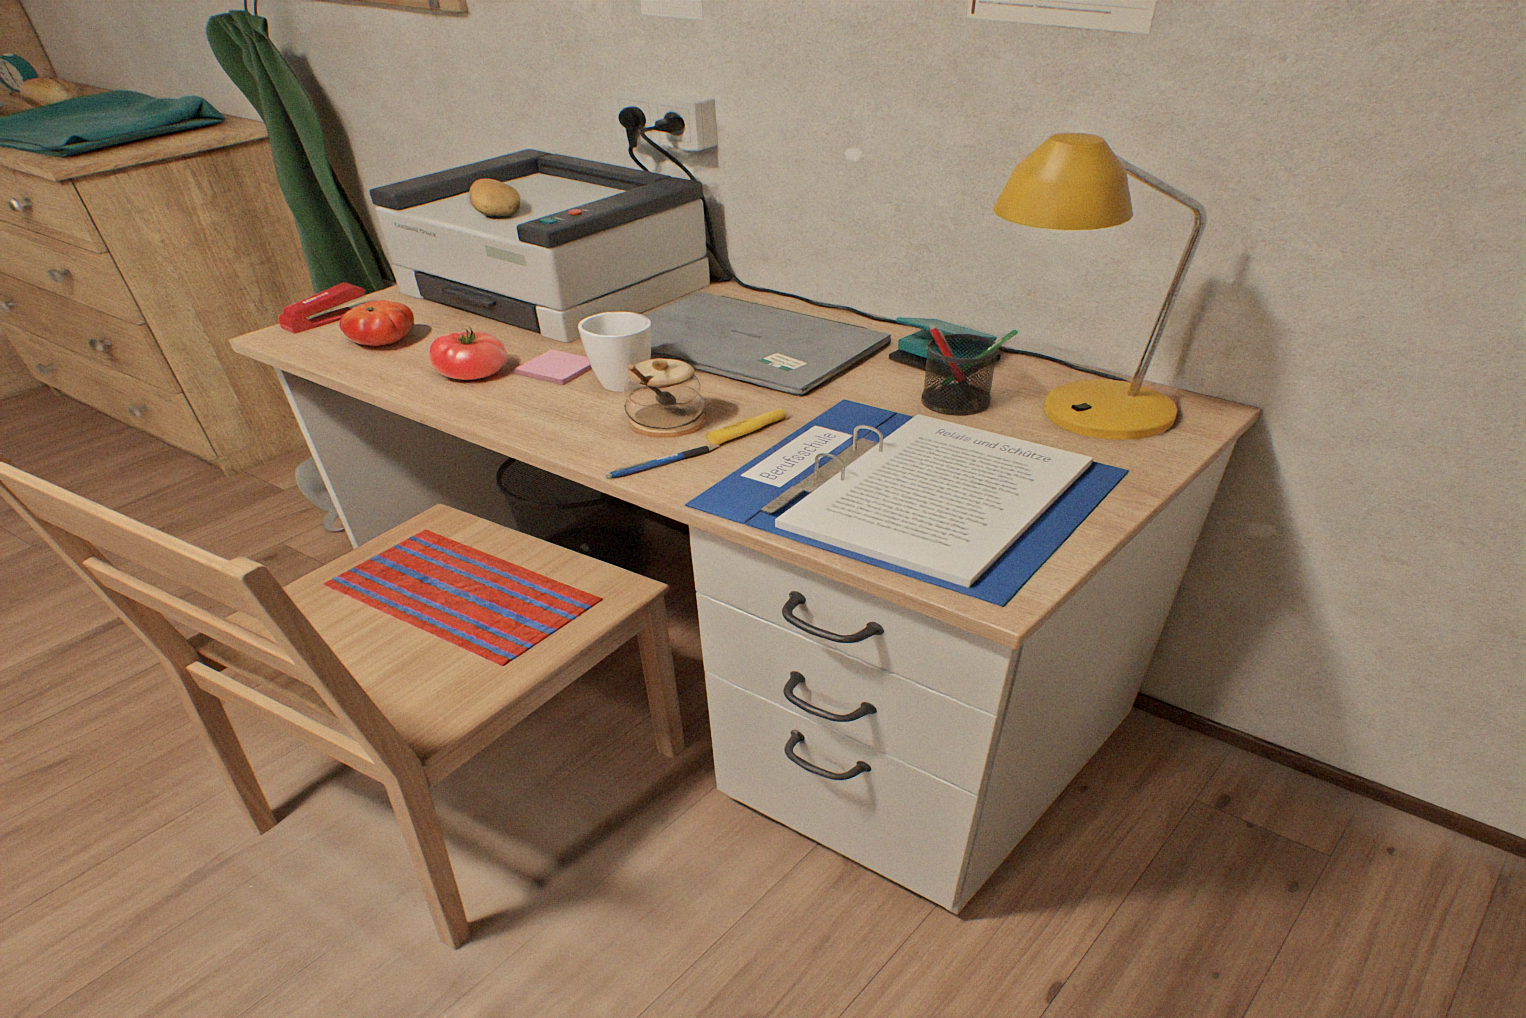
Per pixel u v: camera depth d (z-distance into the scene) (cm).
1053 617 107.9
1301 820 161.1
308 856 156.9
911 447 123.6
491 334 154.5
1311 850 156.4
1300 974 139.9
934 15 126.3
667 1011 136.3
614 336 130.9
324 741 125.6
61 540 115.4
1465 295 113.2
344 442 174.5
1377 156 109.7
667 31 149.1
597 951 143.5
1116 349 141.0
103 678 189.5
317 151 198.5
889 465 120.3
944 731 117.7
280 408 247.8
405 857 156.6
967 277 146.9
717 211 165.0
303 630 96.8
